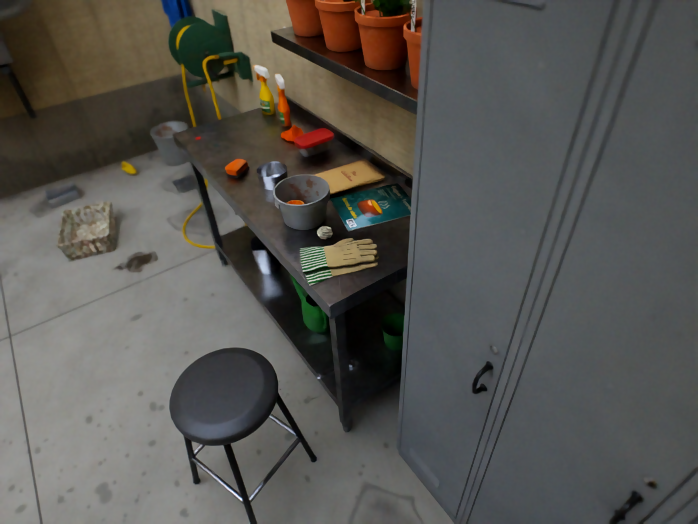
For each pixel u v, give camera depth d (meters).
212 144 2.116
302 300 2.160
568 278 0.756
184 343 2.339
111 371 2.229
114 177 3.590
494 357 1.021
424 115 0.886
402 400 1.575
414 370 1.396
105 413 2.061
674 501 0.763
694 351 0.626
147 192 3.409
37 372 2.243
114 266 2.804
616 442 0.818
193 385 1.449
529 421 1.011
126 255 2.877
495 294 0.929
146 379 2.187
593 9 0.555
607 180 0.629
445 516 1.690
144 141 3.800
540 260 0.791
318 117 2.167
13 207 3.333
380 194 1.748
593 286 0.721
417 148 0.944
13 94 3.136
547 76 0.640
